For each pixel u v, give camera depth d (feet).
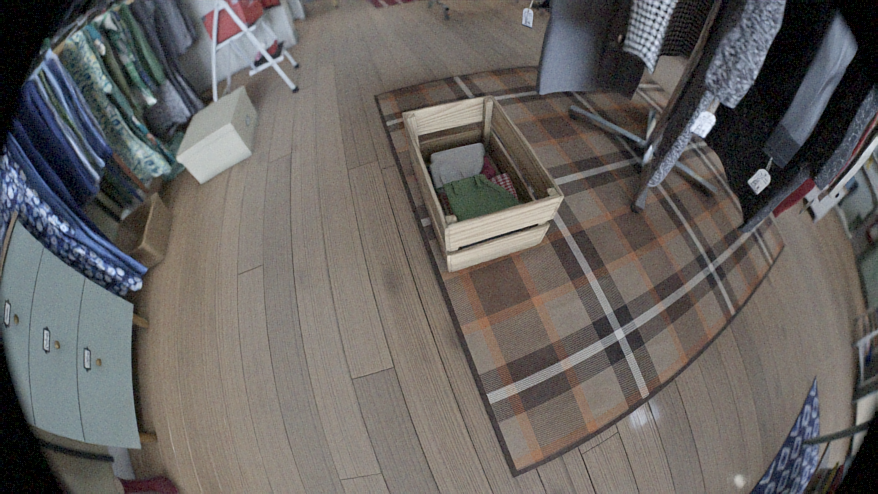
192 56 4.023
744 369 1.689
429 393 1.943
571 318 2.145
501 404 1.869
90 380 0.821
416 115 2.364
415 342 2.130
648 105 3.617
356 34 5.220
